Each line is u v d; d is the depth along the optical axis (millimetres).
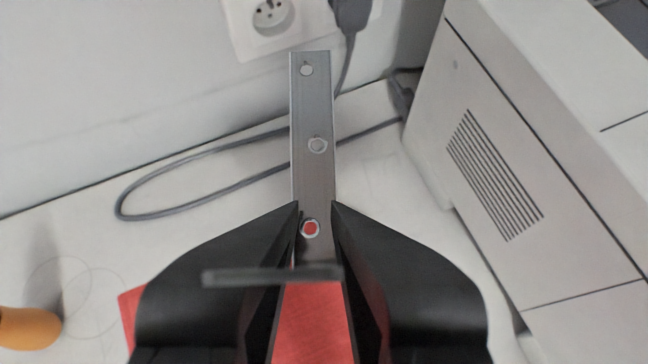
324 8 344
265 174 437
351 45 377
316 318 376
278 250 107
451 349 71
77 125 389
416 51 526
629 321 224
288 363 359
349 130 470
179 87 403
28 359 362
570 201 234
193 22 345
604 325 245
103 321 376
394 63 528
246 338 104
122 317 377
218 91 433
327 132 159
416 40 505
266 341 103
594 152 205
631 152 196
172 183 440
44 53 311
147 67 365
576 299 261
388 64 524
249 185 439
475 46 265
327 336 369
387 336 71
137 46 342
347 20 340
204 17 346
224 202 430
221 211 426
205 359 68
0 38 287
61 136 392
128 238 413
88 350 365
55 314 372
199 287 72
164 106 417
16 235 414
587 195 220
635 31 267
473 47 267
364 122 475
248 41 340
